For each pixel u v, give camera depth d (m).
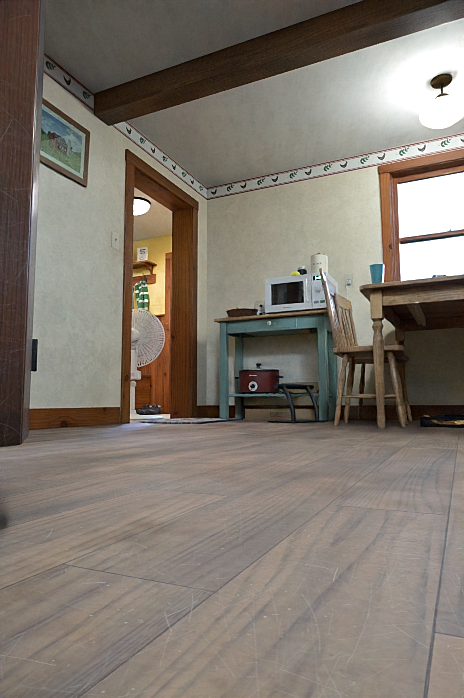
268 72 2.734
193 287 4.173
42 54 0.599
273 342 4.102
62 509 0.649
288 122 3.488
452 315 3.381
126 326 3.305
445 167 3.730
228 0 2.425
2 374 0.464
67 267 2.856
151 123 3.494
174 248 4.277
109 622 0.316
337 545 0.482
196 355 4.161
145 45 2.729
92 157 3.105
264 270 4.203
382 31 2.434
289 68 2.702
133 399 4.111
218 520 0.586
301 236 4.089
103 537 0.514
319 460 1.174
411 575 0.399
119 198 3.336
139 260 5.828
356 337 3.810
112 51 2.775
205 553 0.458
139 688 0.243
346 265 3.900
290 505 0.668
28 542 0.497
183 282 4.202
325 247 3.990
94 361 3.026
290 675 0.254
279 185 4.221
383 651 0.278
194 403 4.089
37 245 2.659
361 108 3.325
